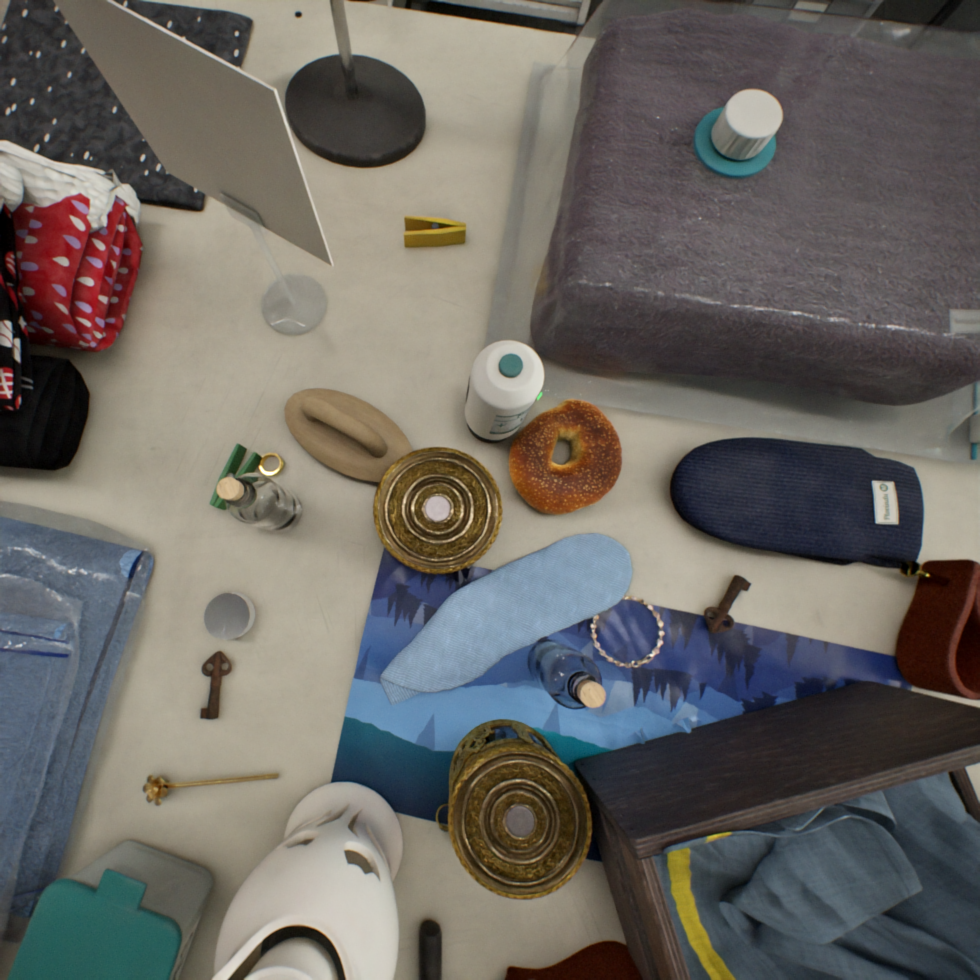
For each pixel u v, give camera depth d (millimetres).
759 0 1229
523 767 288
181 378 398
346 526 377
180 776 353
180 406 394
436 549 309
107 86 432
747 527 348
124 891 282
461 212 415
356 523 377
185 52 200
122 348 403
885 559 355
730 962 278
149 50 212
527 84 432
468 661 353
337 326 402
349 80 396
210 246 415
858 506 349
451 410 389
